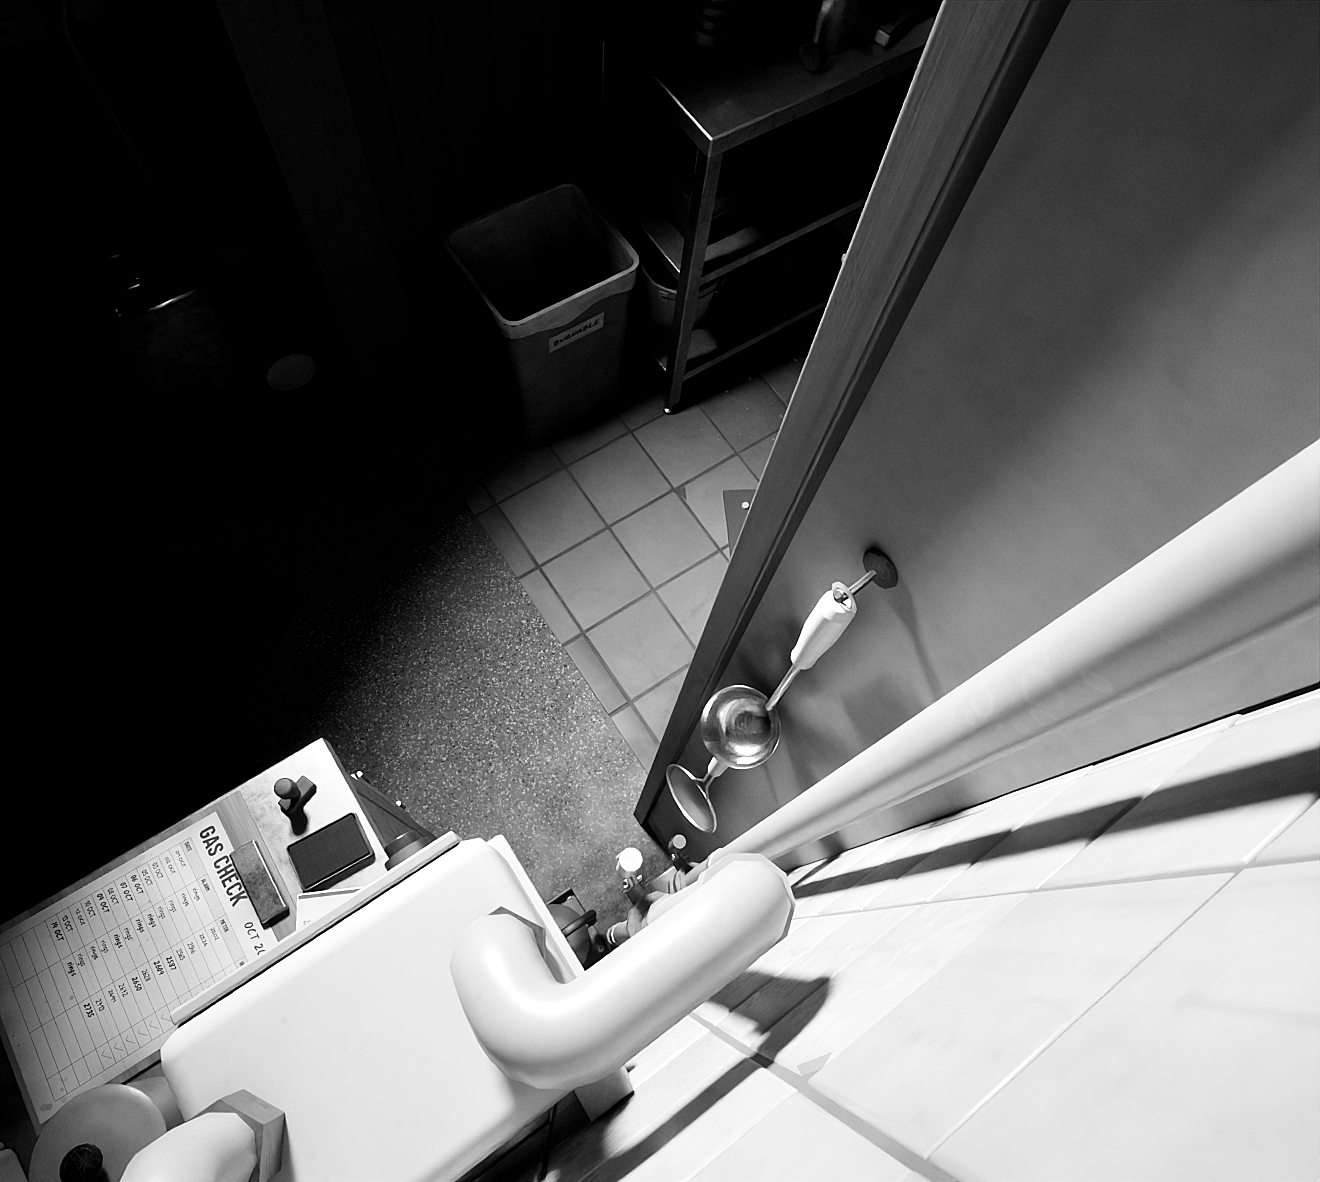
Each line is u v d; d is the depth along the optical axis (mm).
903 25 1608
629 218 1895
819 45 1549
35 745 1843
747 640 741
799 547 565
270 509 2092
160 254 1919
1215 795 253
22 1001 929
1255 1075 126
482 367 2117
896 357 386
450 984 395
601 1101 413
